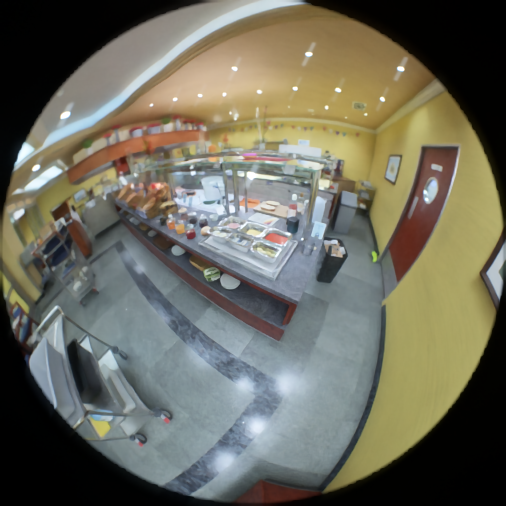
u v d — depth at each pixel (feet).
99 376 1.315
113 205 10.210
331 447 1.116
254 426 2.051
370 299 4.953
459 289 0.904
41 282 3.230
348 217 8.126
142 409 1.578
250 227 3.600
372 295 5.090
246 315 4.066
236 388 2.977
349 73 2.324
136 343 3.628
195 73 3.326
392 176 6.076
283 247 2.923
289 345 3.996
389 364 2.285
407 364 1.602
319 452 1.079
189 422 1.965
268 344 4.067
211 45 1.581
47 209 6.931
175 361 3.441
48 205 6.940
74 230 5.593
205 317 4.799
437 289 1.688
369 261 6.780
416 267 2.960
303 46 1.505
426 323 1.680
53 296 3.739
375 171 10.438
